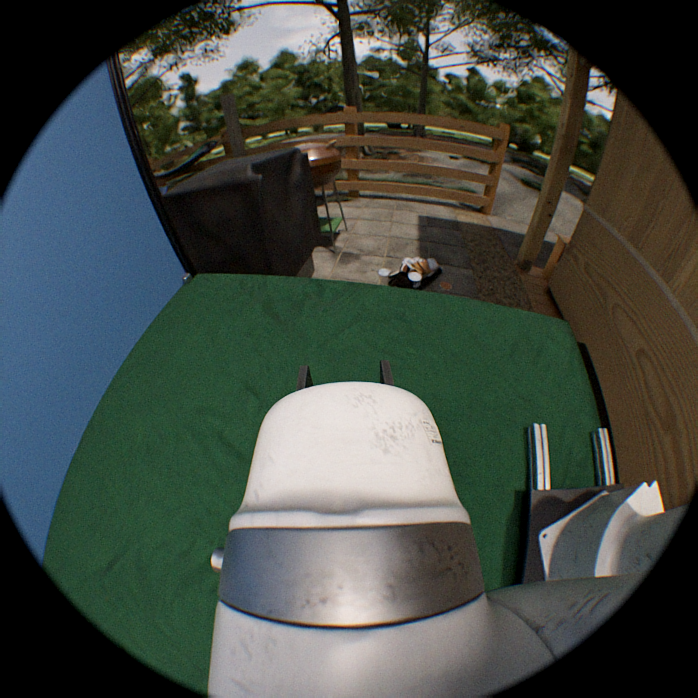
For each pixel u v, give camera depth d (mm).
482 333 360
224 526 210
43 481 163
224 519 215
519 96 11559
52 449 197
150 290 410
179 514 213
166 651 88
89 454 245
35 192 113
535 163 9295
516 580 149
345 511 51
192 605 142
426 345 351
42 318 185
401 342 357
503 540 183
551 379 298
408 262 1826
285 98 14901
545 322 369
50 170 121
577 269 1268
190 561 178
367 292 429
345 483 58
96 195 224
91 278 267
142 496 220
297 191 1063
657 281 550
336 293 432
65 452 223
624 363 800
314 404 82
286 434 75
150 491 226
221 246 990
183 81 22859
